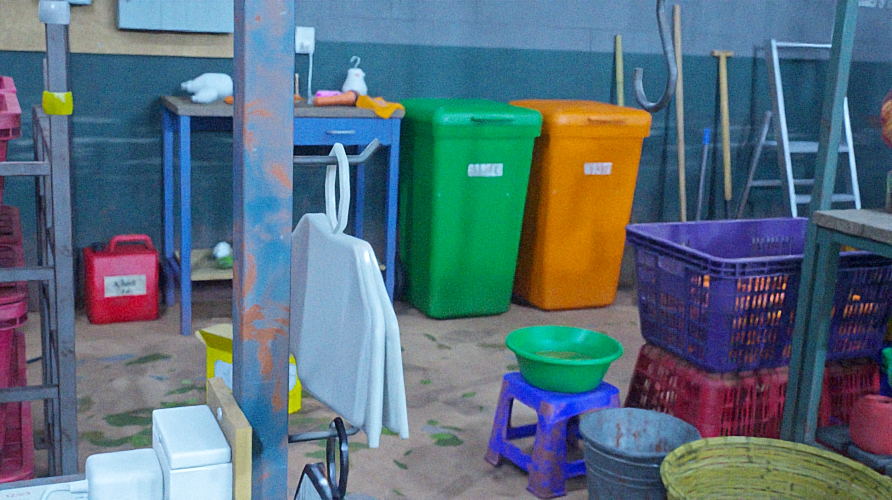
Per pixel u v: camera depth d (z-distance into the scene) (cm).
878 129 557.7
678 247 267.8
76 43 389.3
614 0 477.3
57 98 172.6
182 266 379.6
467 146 400.9
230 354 310.2
